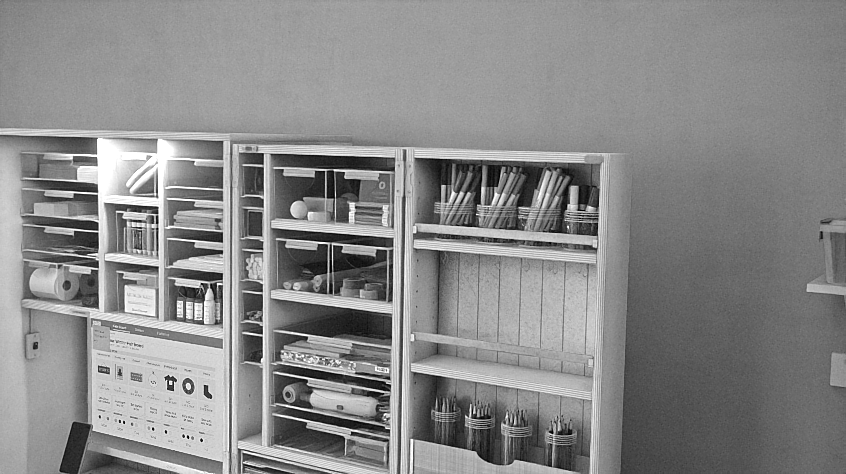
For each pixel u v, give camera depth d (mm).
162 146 2554
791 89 2129
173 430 2895
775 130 2152
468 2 2514
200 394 2830
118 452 3019
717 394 2256
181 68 3036
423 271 2068
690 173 2253
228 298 2292
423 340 2029
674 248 2283
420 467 2055
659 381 2324
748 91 2175
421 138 2612
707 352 2261
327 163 2383
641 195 2315
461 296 2097
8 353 2865
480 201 2058
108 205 2699
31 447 2954
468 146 2542
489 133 2508
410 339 2041
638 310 2338
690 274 2268
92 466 3155
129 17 3135
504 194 1934
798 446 2172
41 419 2977
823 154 2105
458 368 2006
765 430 2206
